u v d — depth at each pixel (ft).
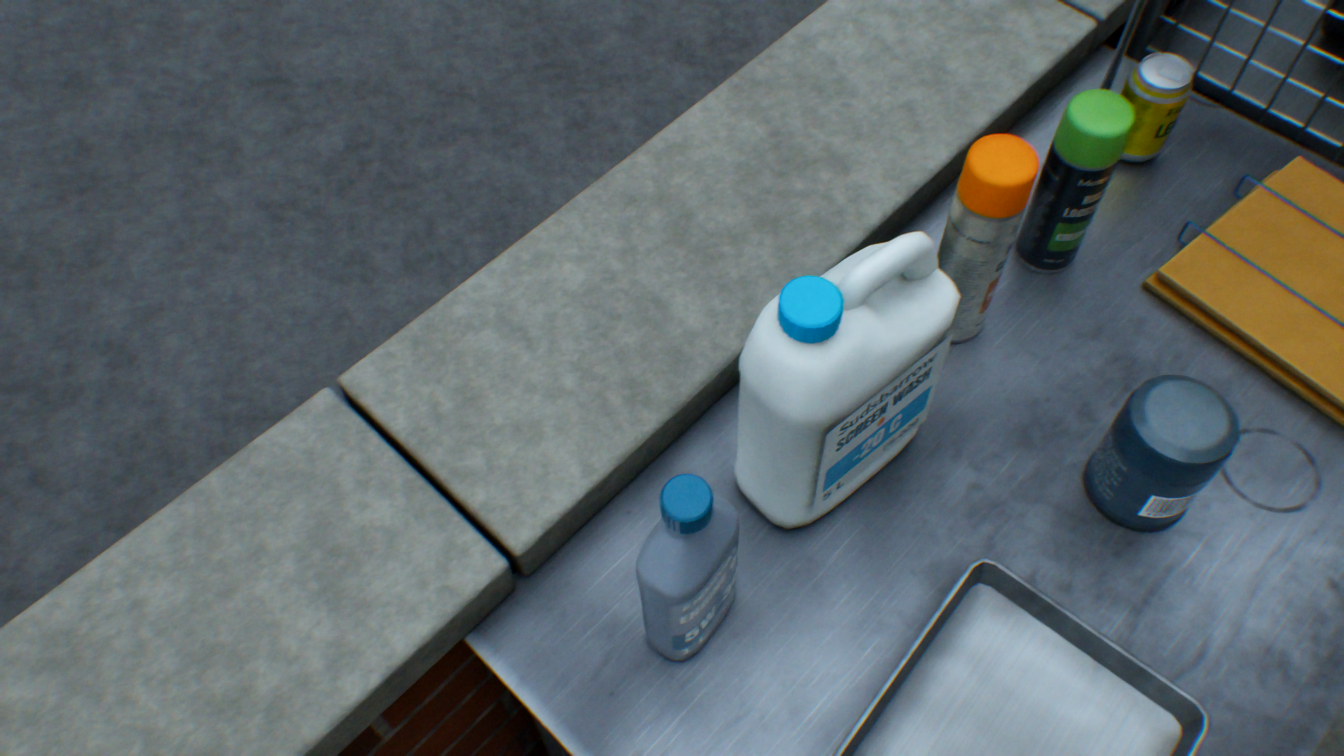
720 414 3.713
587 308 3.714
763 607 3.347
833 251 3.836
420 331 3.669
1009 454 3.622
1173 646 3.280
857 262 3.100
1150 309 3.928
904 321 2.979
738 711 3.183
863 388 2.923
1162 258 4.049
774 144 4.112
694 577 2.829
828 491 3.323
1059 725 3.146
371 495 3.346
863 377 2.900
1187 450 3.122
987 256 3.462
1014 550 3.442
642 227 3.903
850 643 3.286
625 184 4.012
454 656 3.531
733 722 3.166
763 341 2.825
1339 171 4.259
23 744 2.977
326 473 3.388
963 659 3.246
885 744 3.119
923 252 2.951
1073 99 3.539
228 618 3.148
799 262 3.811
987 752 3.107
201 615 3.154
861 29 4.440
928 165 4.046
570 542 3.468
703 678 3.234
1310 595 3.363
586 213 3.940
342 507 3.326
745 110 4.208
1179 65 4.056
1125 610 3.338
